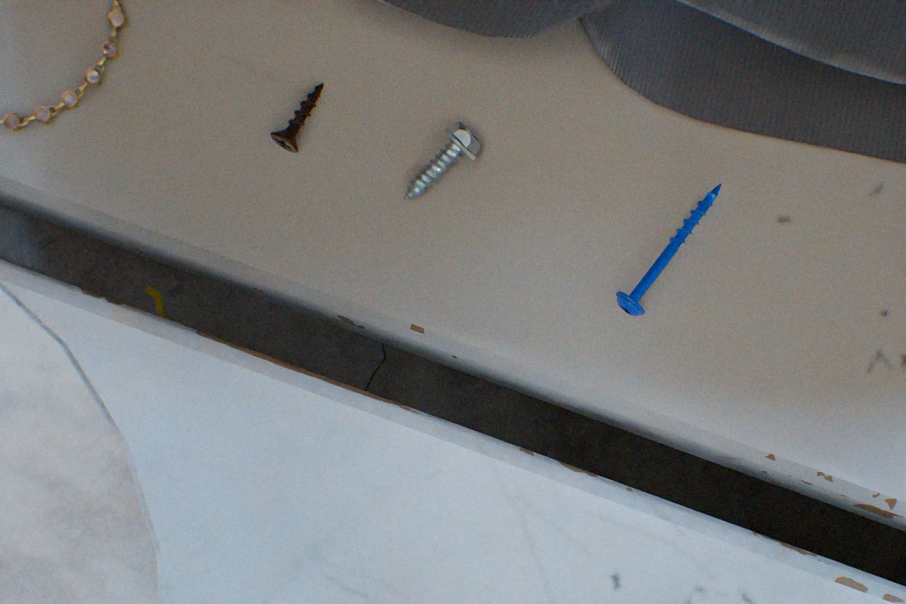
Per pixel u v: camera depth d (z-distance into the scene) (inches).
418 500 20.63
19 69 21.30
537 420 51.02
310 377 20.76
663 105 21.09
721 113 21.06
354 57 21.28
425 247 21.17
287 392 20.70
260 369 20.73
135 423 20.69
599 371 21.09
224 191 21.21
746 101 21.03
